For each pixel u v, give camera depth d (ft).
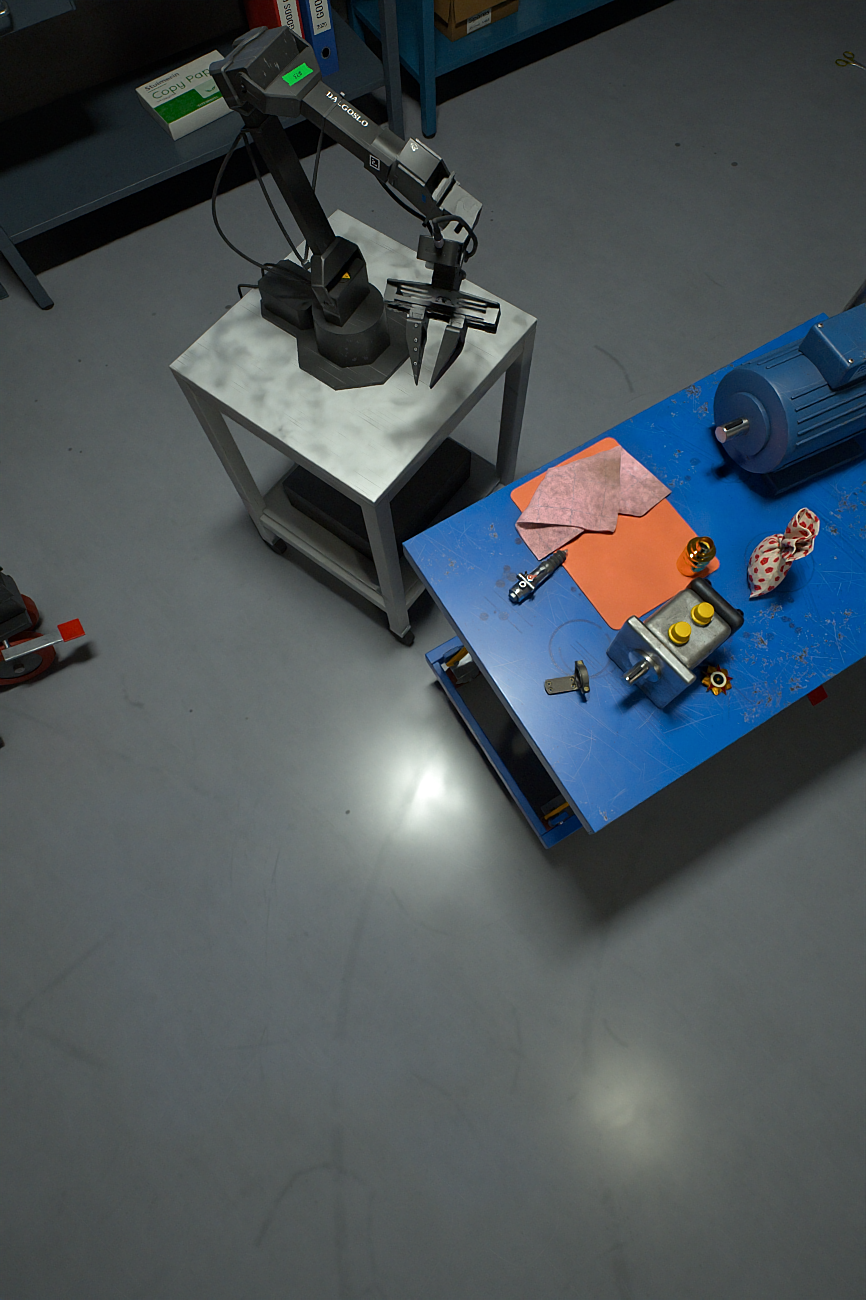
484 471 5.594
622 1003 4.906
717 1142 4.610
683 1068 4.760
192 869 5.298
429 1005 4.936
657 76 8.225
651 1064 4.773
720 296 7.061
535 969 4.995
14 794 5.532
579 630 3.222
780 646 3.168
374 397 3.901
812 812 5.312
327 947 5.084
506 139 7.932
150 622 6.008
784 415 2.963
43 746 5.659
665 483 3.476
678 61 8.306
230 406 3.908
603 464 3.434
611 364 6.808
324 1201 4.560
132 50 7.383
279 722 5.672
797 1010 4.860
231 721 5.686
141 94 7.024
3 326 7.194
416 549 3.389
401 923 5.126
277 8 6.572
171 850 5.350
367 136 2.785
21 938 5.164
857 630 3.184
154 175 6.865
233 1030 4.917
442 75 8.340
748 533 3.368
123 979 5.050
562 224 7.460
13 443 6.689
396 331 4.020
